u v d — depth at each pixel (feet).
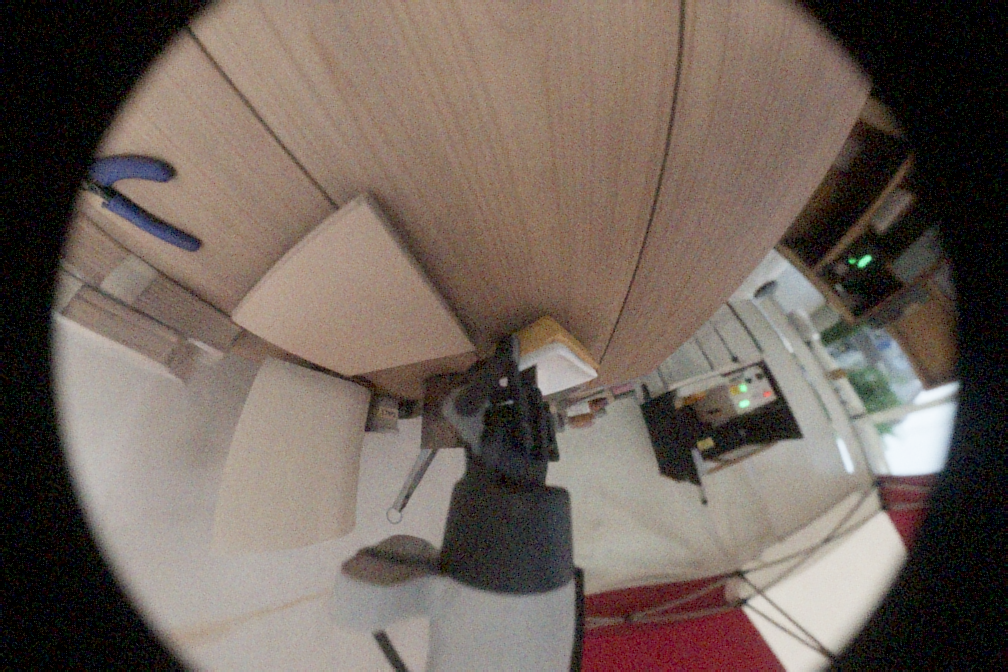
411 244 0.324
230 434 0.534
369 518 1.158
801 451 1.805
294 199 0.191
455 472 2.630
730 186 0.209
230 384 0.593
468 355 0.759
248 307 0.293
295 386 0.558
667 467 2.330
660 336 0.789
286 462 0.437
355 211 0.209
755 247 0.323
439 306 0.421
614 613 1.864
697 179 0.216
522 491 0.239
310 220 0.230
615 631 1.607
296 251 0.235
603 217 0.306
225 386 0.564
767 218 0.241
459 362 0.809
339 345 0.506
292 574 0.487
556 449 0.507
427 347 0.580
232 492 0.256
